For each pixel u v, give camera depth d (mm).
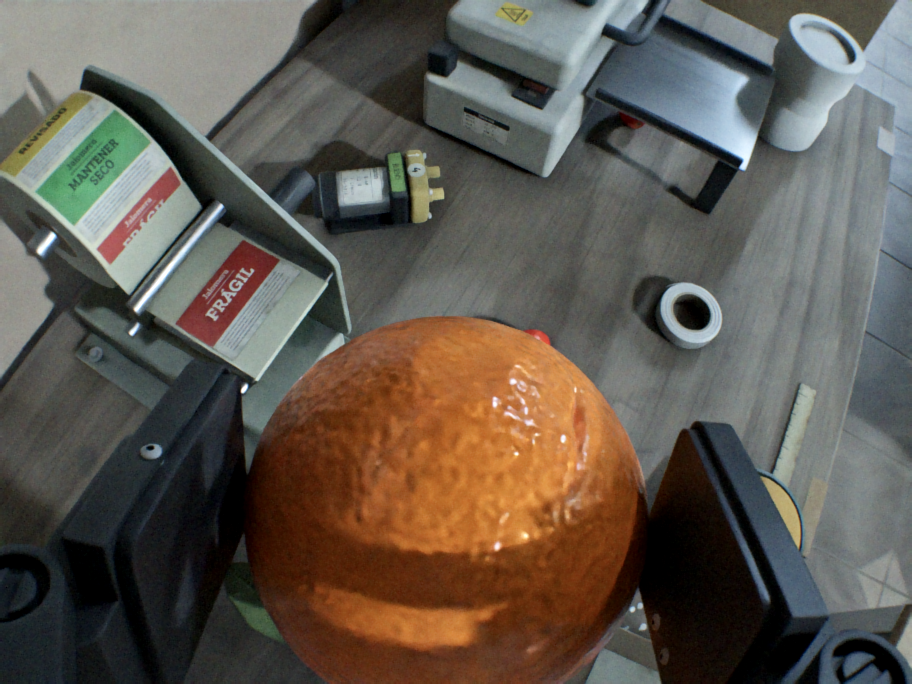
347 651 77
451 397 81
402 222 504
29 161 271
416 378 84
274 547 81
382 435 79
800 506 440
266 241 347
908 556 1204
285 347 413
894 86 1877
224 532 90
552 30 464
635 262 519
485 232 521
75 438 426
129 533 60
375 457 77
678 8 675
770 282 521
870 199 575
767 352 492
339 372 89
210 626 382
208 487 82
